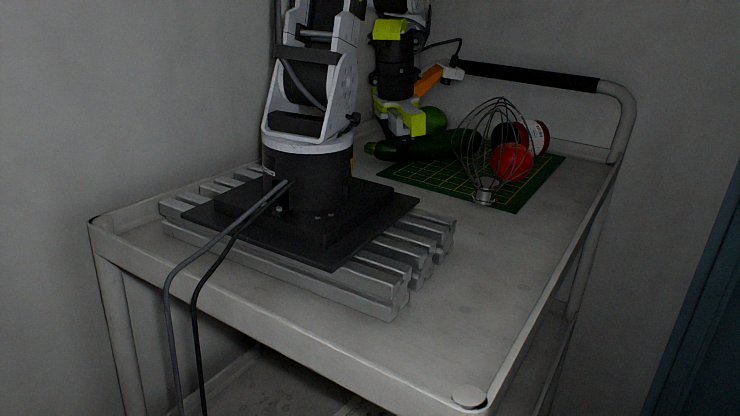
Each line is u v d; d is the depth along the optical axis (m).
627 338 1.091
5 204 0.480
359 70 0.941
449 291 0.483
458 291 0.484
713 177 0.906
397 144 0.763
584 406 1.204
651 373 1.087
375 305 0.432
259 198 0.512
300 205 0.487
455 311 0.454
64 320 0.565
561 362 1.038
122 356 0.589
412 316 0.444
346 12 0.468
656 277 1.016
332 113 0.468
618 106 0.952
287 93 0.490
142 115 0.579
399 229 0.510
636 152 0.961
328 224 0.466
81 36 0.498
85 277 0.573
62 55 0.488
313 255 0.442
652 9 0.873
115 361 0.597
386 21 0.684
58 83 0.491
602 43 0.932
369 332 0.421
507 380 0.360
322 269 0.429
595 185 0.773
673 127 0.914
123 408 0.673
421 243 0.487
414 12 0.675
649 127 0.935
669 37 0.873
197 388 0.791
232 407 0.753
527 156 0.723
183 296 0.457
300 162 0.468
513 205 0.676
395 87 0.720
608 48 0.930
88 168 0.541
